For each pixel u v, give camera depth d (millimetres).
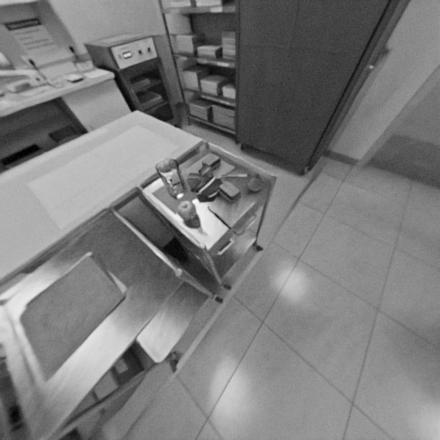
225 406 894
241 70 1436
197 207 639
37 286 503
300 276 1252
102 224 623
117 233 595
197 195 664
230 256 1120
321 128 1339
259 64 1308
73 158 900
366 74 1243
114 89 1832
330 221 1508
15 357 404
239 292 1218
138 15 2060
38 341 417
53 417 341
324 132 1355
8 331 438
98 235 596
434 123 1366
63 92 1519
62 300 470
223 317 1133
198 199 649
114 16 1908
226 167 764
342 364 957
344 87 1086
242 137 1948
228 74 2131
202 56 1830
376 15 828
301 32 1037
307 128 1392
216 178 725
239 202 638
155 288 475
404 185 1691
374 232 1416
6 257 569
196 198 666
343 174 1842
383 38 966
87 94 1683
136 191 790
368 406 859
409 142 1540
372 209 1551
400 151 1625
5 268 545
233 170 749
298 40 1070
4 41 1474
